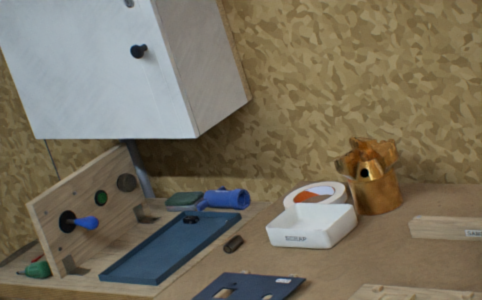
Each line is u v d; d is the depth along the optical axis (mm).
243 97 2645
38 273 2615
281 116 2651
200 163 2838
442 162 2483
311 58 2542
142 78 2547
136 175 2762
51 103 2725
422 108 2452
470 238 2248
